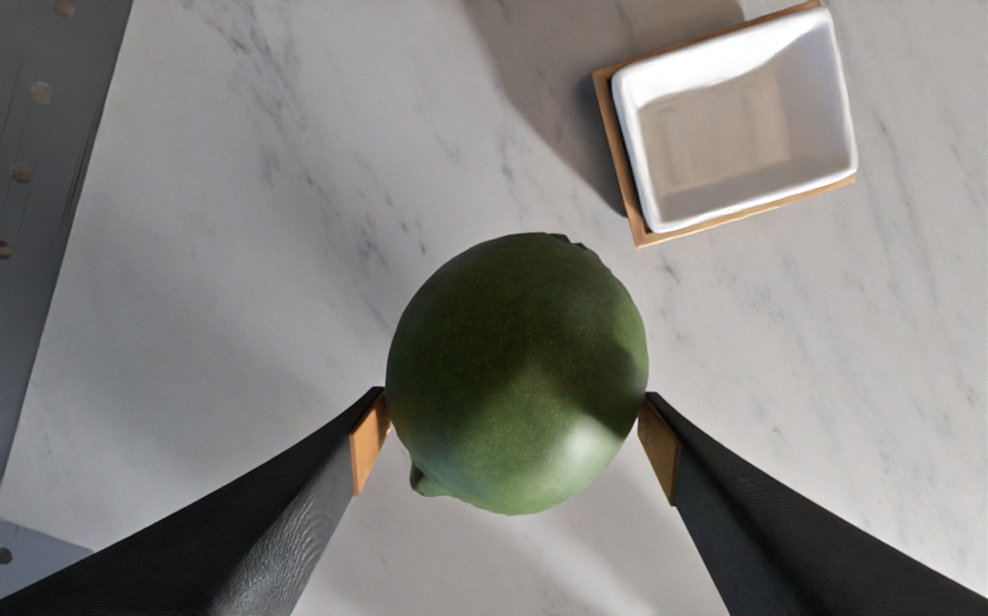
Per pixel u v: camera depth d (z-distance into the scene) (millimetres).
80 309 309
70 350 313
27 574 334
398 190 301
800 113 266
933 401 320
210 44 289
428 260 307
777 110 274
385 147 298
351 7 287
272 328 312
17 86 293
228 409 318
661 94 267
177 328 311
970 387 319
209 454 322
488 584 335
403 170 299
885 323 313
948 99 296
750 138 276
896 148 299
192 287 308
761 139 274
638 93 259
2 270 307
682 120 275
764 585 64
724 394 319
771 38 249
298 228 303
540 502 107
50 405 317
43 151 298
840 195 303
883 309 312
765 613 64
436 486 116
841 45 291
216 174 299
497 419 96
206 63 291
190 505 74
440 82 293
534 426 96
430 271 307
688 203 264
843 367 317
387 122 296
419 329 105
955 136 299
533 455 98
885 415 321
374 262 306
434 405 100
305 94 293
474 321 99
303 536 79
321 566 333
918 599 55
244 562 63
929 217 305
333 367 315
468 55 291
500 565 334
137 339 312
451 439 99
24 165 304
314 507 83
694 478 89
